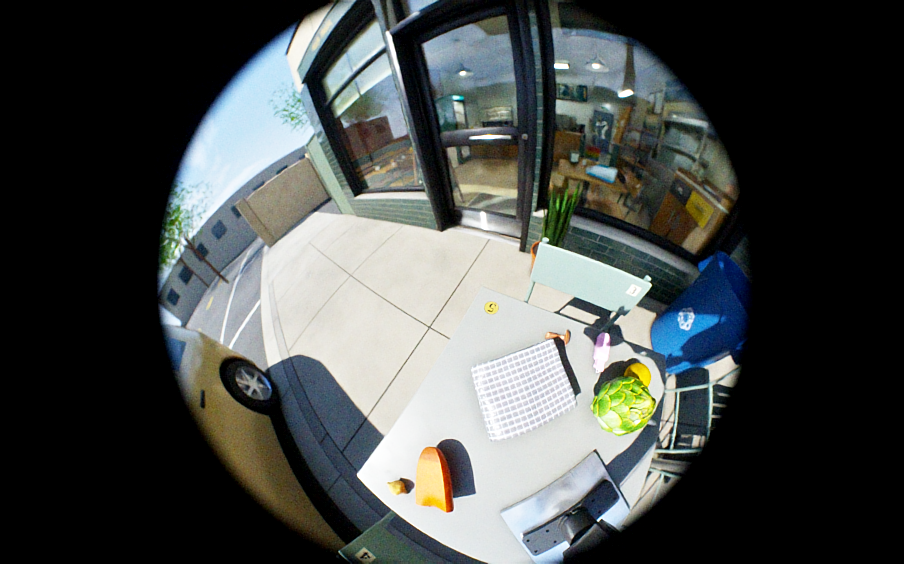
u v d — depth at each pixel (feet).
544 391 0.733
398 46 1.664
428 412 0.921
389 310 4.486
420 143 3.946
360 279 5.562
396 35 1.368
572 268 1.347
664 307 2.683
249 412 1.390
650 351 0.760
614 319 1.359
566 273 1.418
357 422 2.600
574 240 3.714
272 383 2.957
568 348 1.020
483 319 1.314
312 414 2.634
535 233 4.307
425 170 4.580
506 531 0.285
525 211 3.975
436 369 1.116
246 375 2.143
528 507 0.375
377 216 8.278
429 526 0.355
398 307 4.514
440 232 6.476
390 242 6.708
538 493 0.433
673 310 1.847
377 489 0.537
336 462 1.890
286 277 7.179
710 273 0.866
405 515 0.410
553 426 0.718
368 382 3.228
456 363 1.124
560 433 0.674
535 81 1.603
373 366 3.483
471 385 1.007
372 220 8.684
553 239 3.198
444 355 1.177
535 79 1.573
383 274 5.492
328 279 5.999
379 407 2.837
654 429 0.391
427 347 3.651
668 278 2.321
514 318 1.268
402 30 1.233
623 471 0.319
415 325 4.066
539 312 1.255
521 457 0.638
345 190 7.998
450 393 0.992
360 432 2.448
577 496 0.329
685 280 1.921
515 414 0.680
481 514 0.407
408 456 0.722
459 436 0.795
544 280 1.631
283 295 6.102
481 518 0.385
